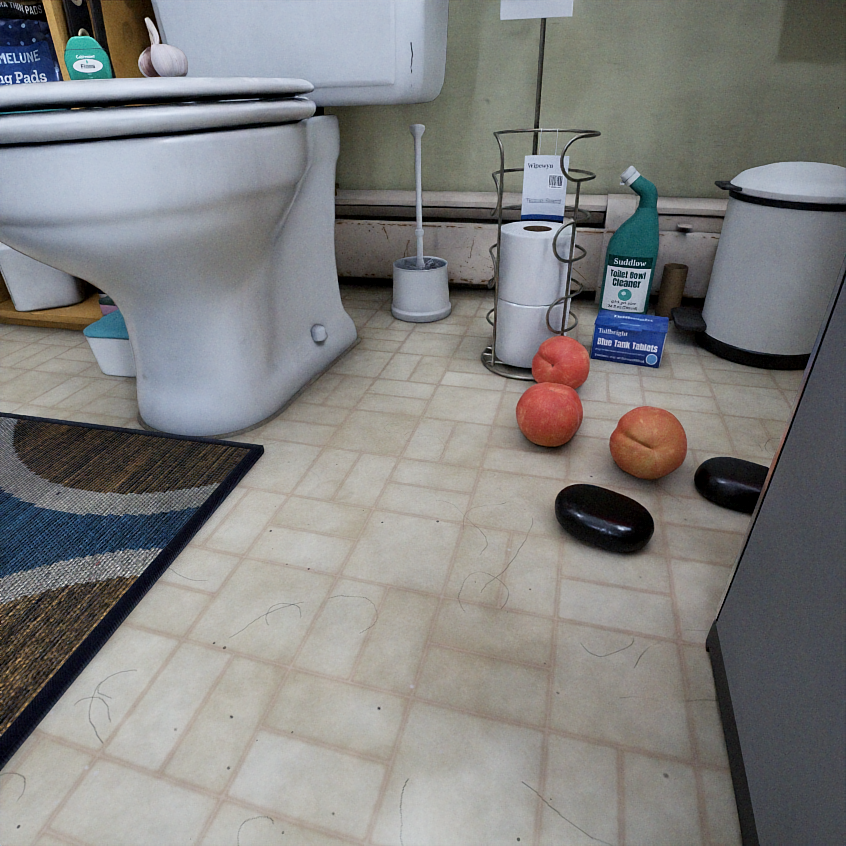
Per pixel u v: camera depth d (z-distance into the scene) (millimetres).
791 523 315
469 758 377
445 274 1080
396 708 410
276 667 442
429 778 366
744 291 856
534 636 462
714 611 477
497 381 866
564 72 1021
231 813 349
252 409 753
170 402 732
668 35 950
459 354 957
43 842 334
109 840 335
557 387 688
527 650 450
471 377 880
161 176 493
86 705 415
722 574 513
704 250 1049
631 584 507
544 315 830
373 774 369
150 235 525
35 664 434
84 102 446
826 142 963
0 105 432
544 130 814
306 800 356
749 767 324
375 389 853
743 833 320
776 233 794
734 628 383
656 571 519
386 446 716
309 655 451
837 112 938
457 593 504
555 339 793
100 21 809
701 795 351
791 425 333
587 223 1139
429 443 719
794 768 271
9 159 459
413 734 392
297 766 375
